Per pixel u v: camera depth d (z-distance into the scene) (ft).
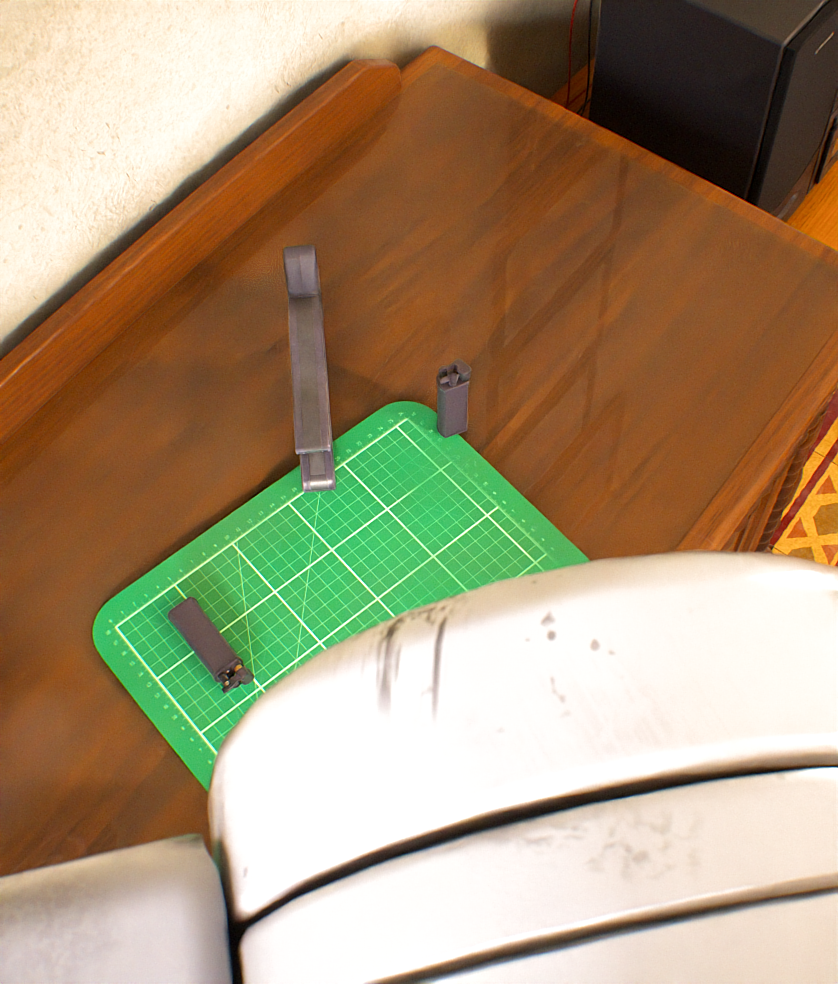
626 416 3.150
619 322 3.305
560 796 0.394
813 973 0.359
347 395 3.184
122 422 3.145
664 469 3.070
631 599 0.420
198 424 3.140
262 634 2.816
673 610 0.419
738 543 4.062
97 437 3.122
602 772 0.391
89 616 2.867
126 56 2.931
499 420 3.144
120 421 3.146
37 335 3.057
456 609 0.432
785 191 4.248
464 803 0.397
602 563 0.435
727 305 3.336
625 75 3.963
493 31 4.345
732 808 0.383
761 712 0.403
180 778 2.669
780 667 0.416
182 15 3.011
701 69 3.745
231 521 2.966
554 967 0.364
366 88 3.615
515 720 0.403
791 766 0.413
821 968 0.360
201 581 2.884
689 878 0.372
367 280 3.379
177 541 2.969
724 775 0.407
